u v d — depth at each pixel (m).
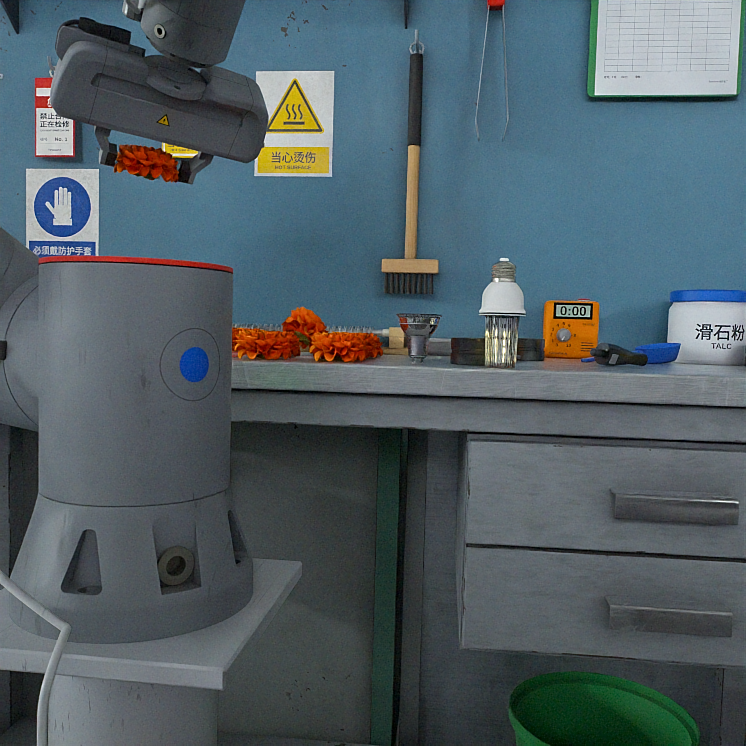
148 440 0.416
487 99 1.176
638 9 1.125
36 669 0.389
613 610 0.750
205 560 0.431
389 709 1.294
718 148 1.144
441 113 1.184
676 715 0.992
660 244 1.161
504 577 0.785
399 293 1.180
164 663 0.381
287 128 1.210
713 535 0.761
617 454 0.766
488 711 1.309
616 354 0.875
